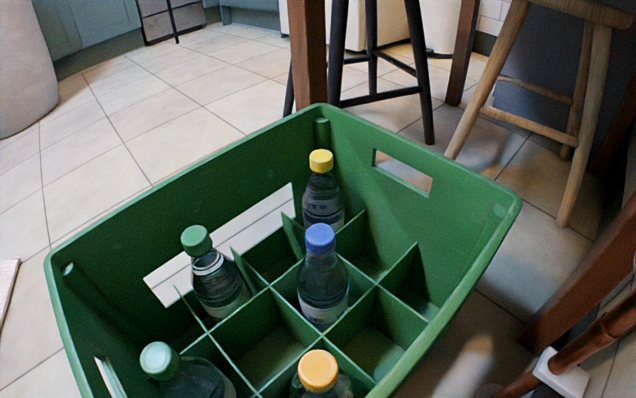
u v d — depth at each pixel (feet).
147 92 3.964
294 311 1.205
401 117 3.085
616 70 1.983
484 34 4.469
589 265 0.935
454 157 2.245
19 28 2.939
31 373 1.268
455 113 3.147
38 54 3.408
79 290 0.901
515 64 2.728
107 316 1.035
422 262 1.481
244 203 1.392
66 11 4.311
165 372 0.727
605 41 1.288
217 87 3.847
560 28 2.199
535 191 2.237
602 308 1.055
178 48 5.535
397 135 1.221
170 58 5.073
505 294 1.624
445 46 4.302
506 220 0.875
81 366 0.581
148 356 0.747
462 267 1.293
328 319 1.286
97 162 2.767
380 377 1.324
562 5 1.249
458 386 1.288
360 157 1.426
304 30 1.460
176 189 1.096
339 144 1.486
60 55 4.655
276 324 1.509
